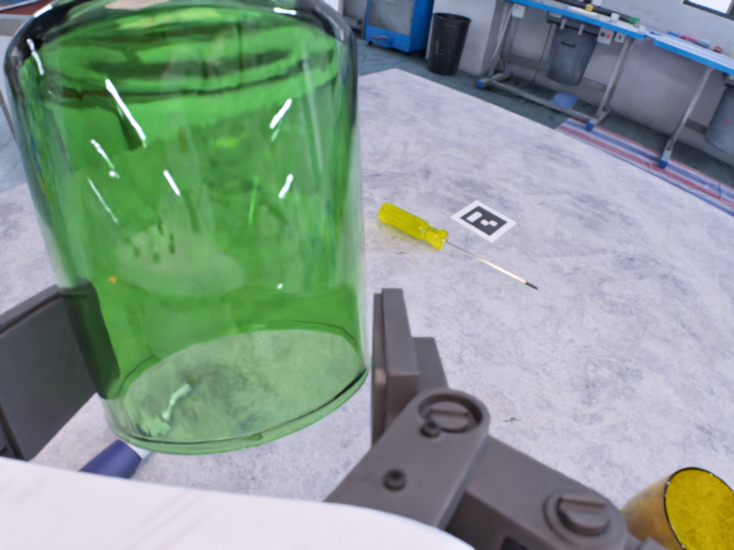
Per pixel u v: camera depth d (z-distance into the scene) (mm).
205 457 330
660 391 412
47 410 83
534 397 399
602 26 2414
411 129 838
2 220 528
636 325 483
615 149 2673
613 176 781
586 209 674
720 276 575
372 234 569
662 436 371
